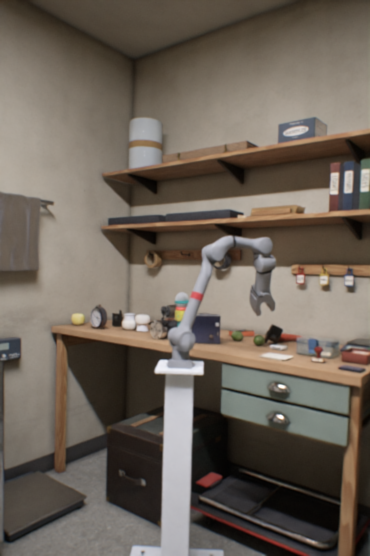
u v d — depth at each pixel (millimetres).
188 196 2665
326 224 2151
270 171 2331
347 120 2084
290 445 2280
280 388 1606
